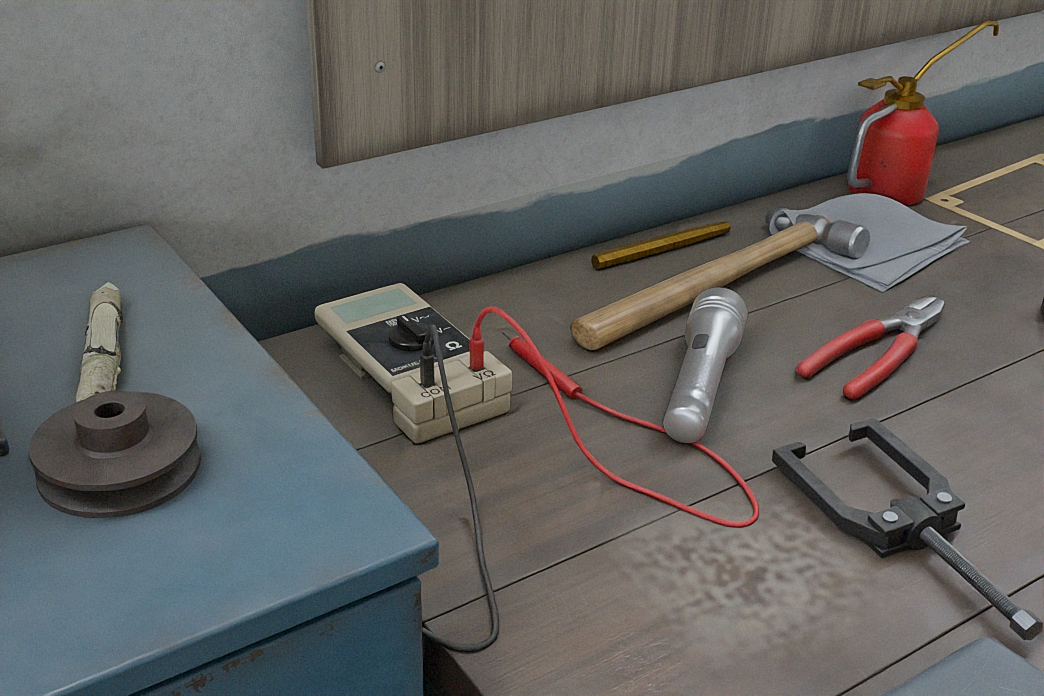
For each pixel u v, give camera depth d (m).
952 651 0.696
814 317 1.019
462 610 0.712
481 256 1.069
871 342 0.987
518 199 1.064
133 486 0.598
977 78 1.364
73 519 0.587
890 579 0.746
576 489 0.812
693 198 1.189
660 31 1.027
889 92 1.194
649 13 1.012
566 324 0.997
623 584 0.735
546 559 0.752
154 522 0.587
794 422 0.887
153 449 0.604
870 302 1.044
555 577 0.739
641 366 0.946
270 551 0.572
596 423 0.878
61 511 0.592
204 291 0.781
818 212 1.147
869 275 1.075
